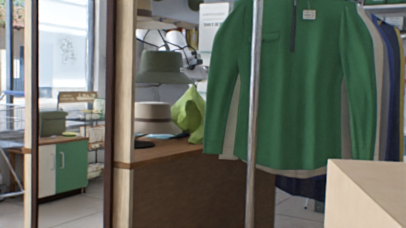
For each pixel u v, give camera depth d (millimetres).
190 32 6071
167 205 1902
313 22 1703
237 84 1848
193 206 2073
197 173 2081
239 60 1739
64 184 1826
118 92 1688
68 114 1795
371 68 1695
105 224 1725
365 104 1711
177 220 1972
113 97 1685
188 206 2037
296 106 1738
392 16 6173
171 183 1915
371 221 511
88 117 1747
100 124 1721
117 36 1675
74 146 1790
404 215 455
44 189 1882
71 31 1764
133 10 1638
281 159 1748
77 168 1788
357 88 1710
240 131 1761
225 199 2324
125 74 1668
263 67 1741
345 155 1831
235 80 1758
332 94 1740
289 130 1749
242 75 1740
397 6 5660
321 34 1697
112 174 1710
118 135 1699
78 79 1761
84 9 1726
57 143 1833
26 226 1964
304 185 2411
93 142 1742
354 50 1702
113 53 1669
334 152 1755
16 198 4033
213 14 2689
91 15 1712
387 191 554
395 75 2302
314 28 1701
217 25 2680
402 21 6025
